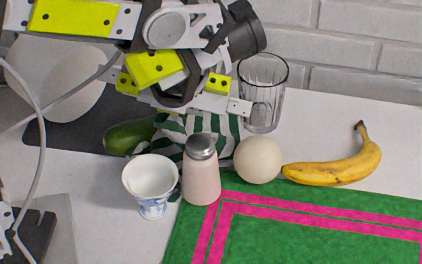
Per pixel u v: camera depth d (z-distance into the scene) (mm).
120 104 1123
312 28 1192
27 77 1020
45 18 618
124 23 671
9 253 815
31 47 1028
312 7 1160
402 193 1005
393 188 1012
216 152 942
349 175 991
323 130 1089
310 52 1226
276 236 950
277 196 996
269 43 1229
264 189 1005
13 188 1007
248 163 966
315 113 1114
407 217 971
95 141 1069
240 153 975
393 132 1087
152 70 730
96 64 1067
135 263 924
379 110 1120
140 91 871
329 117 1109
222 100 876
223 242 943
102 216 975
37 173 776
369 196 996
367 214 975
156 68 743
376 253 931
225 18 720
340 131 1088
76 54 1021
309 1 1147
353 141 1074
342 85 1268
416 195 1003
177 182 984
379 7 1130
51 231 926
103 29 657
